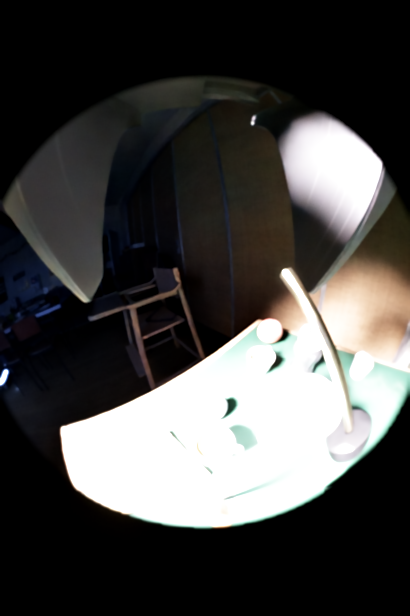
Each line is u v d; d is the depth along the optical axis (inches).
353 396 4.99
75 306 107.62
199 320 60.13
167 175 45.31
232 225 33.03
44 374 30.63
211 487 2.68
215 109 14.07
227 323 46.73
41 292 83.24
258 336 17.15
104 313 21.52
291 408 6.41
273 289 30.30
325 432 2.22
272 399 8.58
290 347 13.94
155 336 67.70
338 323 19.20
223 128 18.63
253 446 5.25
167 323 34.53
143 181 64.84
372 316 12.30
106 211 118.41
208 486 2.77
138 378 41.62
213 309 50.34
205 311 54.59
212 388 10.80
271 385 9.93
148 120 22.48
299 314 26.52
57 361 42.27
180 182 41.22
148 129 29.68
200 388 10.91
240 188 26.65
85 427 5.35
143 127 26.87
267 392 9.36
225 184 29.06
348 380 6.75
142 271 67.13
